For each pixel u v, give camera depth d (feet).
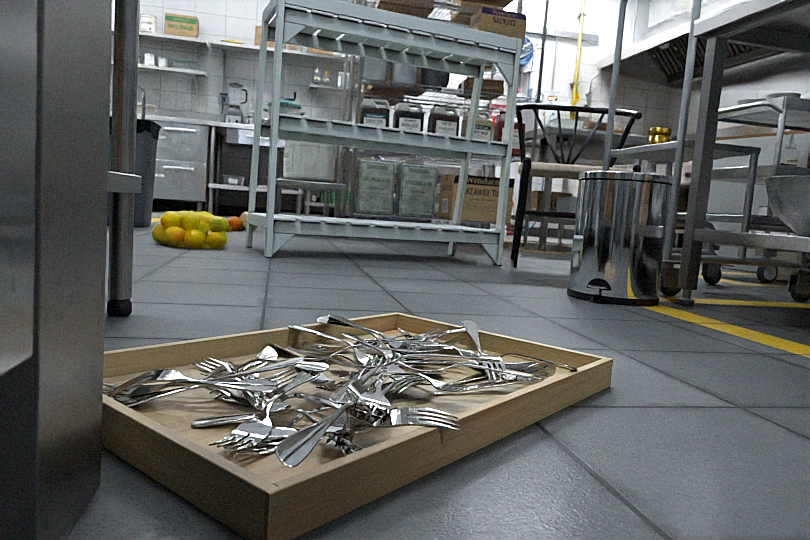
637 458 1.907
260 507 1.265
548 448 1.935
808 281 6.712
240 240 9.760
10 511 1.069
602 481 1.719
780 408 2.572
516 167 23.017
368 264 7.410
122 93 3.275
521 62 22.080
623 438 2.075
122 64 3.259
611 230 5.415
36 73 1.001
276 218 7.273
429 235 8.146
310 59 21.026
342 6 7.288
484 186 13.186
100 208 1.365
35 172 1.017
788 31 5.651
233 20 20.400
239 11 20.407
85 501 1.367
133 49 3.281
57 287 1.120
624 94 23.582
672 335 4.108
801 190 4.833
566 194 15.449
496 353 3.029
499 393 2.358
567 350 2.808
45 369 1.082
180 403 1.986
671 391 2.711
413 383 2.149
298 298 4.492
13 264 0.927
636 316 4.834
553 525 1.453
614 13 23.126
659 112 23.971
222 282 5.015
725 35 5.434
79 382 1.279
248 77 20.700
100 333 1.417
